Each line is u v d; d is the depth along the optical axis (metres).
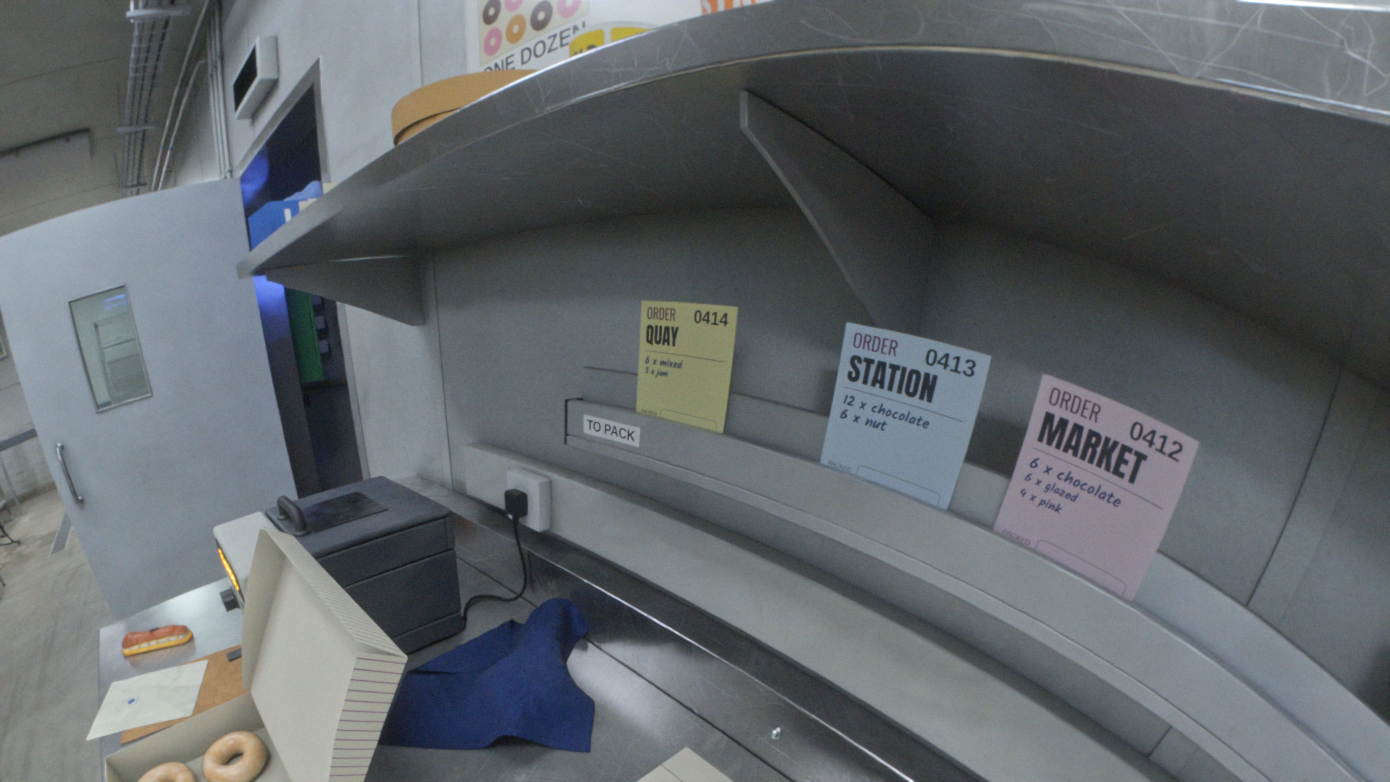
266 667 0.613
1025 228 0.199
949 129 0.117
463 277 0.769
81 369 1.477
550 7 0.354
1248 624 0.145
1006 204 0.174
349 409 3.167
